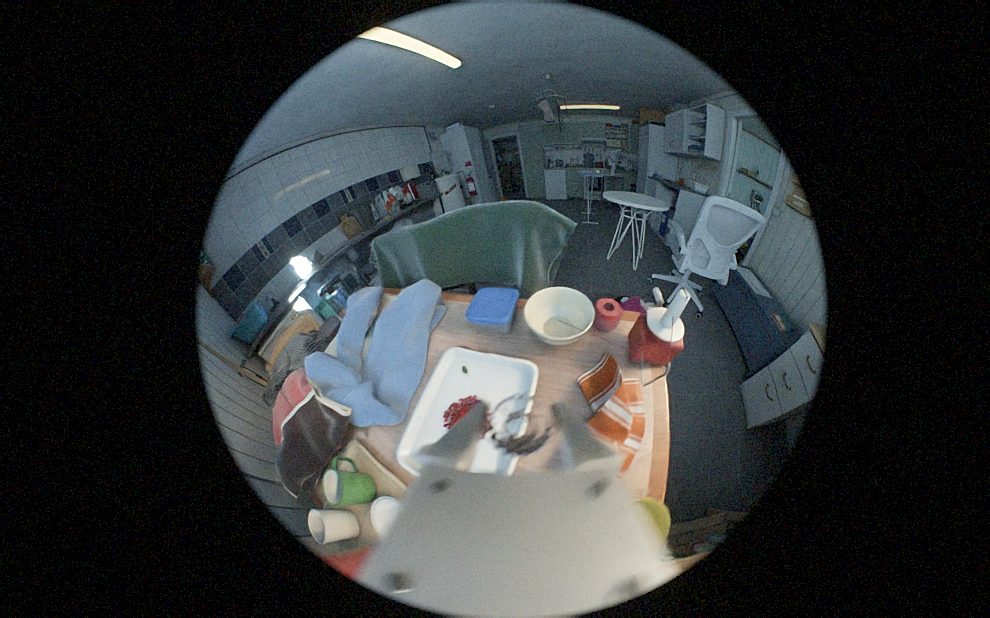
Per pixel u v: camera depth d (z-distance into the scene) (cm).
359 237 125.2
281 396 21.7
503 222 64.0
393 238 71.7
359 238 125.1
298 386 24.9
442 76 73.0
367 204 126.5
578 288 157.0
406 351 41.5
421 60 40.8
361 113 76.7
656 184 186.5
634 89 89.4
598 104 172.9
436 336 48.5
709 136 61.4
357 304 42.1
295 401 22.3
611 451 6.2
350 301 46.6
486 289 48.8
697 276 139.5
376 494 18.2
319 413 24.3
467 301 57.1
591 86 110.5
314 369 24.7
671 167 173.6
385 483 20.5
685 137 97.8
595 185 339.1
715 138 57.9
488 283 183.8
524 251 63.8
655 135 146.8
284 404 20.5
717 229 60.4
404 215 224.1
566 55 53.0
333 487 13.2
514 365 37.5
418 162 213.1
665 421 22.6
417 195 205.5
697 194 121.1
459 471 5.1
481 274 81.9
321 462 17.4
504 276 80.3
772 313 39.9
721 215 51.1
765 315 44.2
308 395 24.8
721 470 30.3
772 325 37.3
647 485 15.6
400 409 32.8
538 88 130.4
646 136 161.9
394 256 79.4
